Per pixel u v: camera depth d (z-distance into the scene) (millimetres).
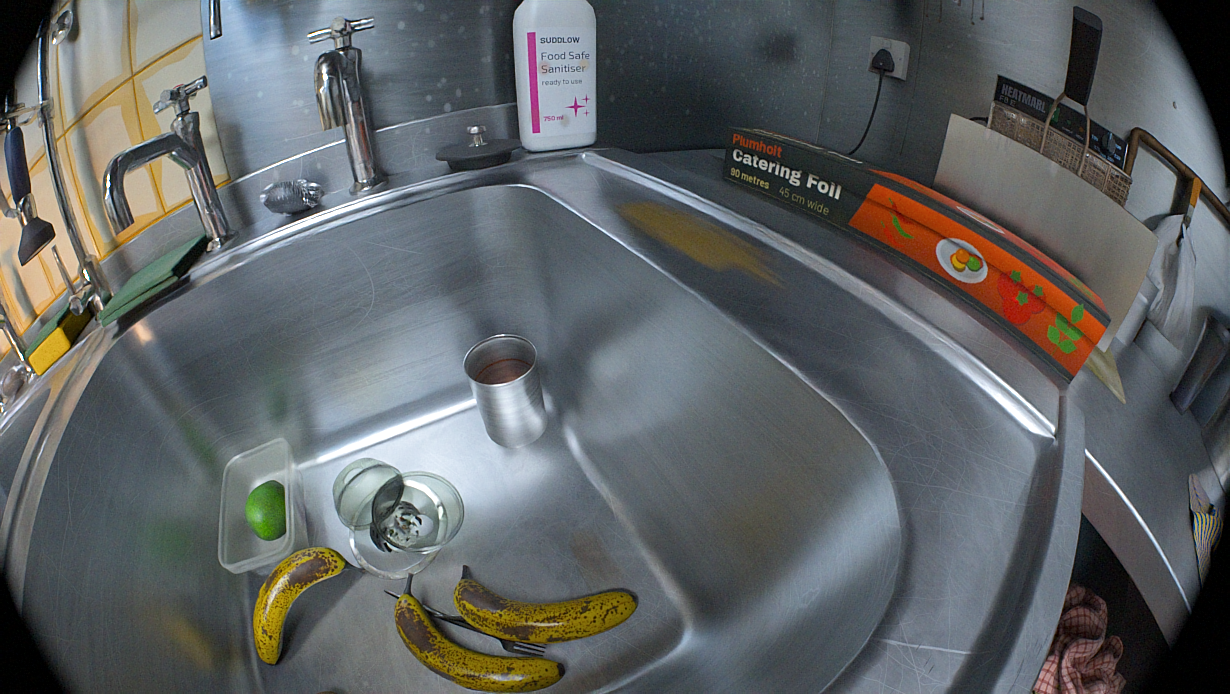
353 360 389
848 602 99
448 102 403
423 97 382
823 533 144
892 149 632
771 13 523
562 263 352
